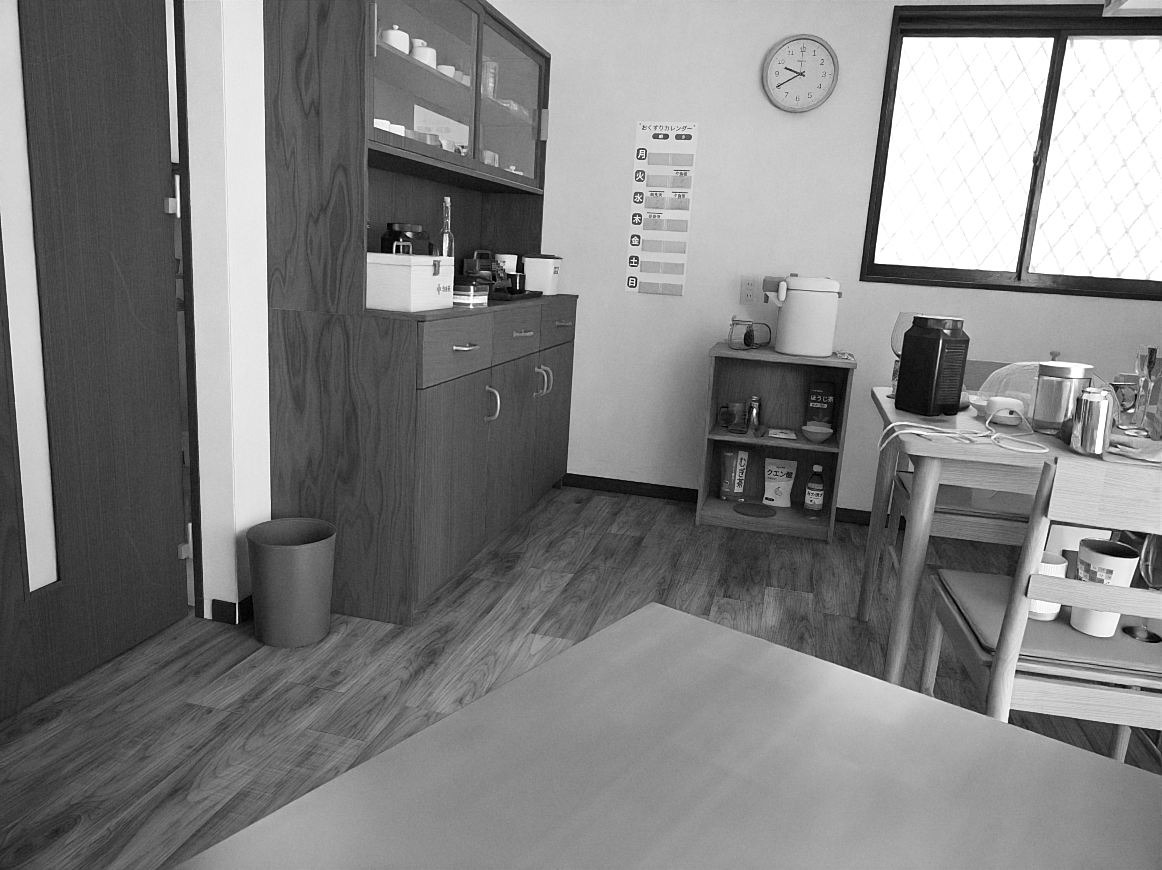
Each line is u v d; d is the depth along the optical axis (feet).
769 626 7.990
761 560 9.747
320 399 7.312
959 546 10.699
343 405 7.267
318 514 7.532
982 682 4.596
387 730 5.907
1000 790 1.917
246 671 6.577
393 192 9.163
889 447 7.804
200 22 6.401
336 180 6.900
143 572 6.823
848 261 10.795
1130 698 4.360
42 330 5.671
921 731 2.143
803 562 9.768
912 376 6.576
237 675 6.510
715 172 11.002
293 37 6.766
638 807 1.779
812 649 7.568
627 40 10.974
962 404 6.955
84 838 4.693
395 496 7.303
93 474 6.217
